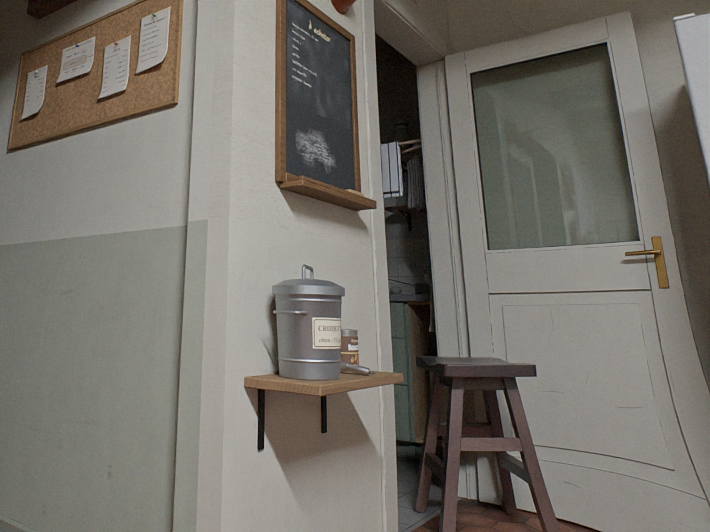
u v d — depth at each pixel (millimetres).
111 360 1724
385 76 4564
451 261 2830
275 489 1461
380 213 2152
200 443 1388
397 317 3461
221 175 1553
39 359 1945
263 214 1617
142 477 1541
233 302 1457
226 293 1447
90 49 2184
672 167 2422
